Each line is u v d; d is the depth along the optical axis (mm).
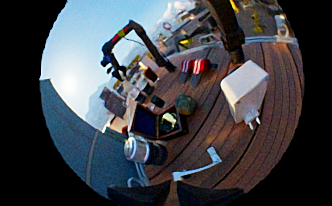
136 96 555
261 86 62
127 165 278
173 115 254
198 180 85
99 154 202
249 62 82
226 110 176
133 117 214
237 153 85
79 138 161
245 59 206
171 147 208
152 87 599
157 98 325
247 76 76
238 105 81
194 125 216
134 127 206
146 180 132
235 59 217
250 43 211
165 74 633
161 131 252
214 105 227
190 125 227
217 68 292
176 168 142
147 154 156
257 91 67
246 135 98
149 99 548
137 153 141
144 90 573
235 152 90
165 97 429
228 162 84
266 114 83
